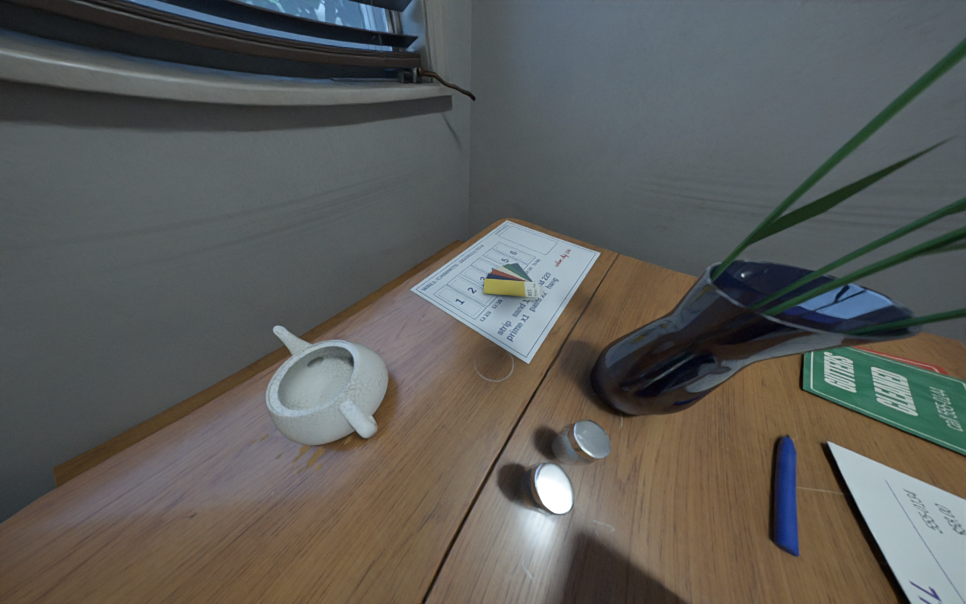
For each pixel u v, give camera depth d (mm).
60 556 244
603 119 634
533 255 568
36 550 248
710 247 658
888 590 246
